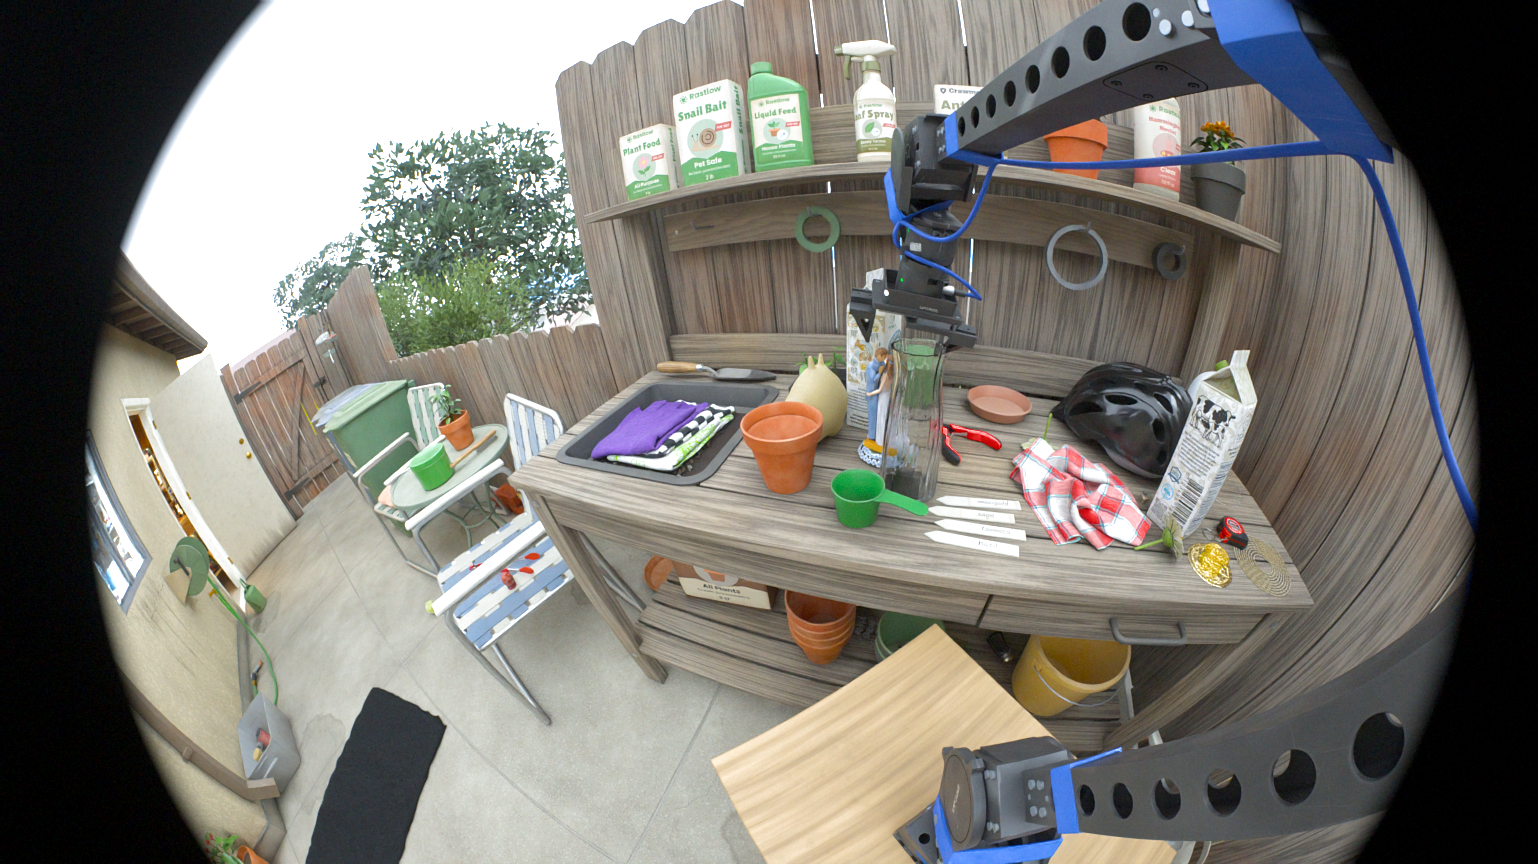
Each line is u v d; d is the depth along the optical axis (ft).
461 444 4.330
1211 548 1.066
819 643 2.644
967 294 1.266
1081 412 1.890
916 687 1.298
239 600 3.627
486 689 3.499
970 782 0.567
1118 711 2.119
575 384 4.286
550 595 3.183
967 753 0.644
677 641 3.336
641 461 2.272
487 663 2.574
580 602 4.676
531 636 4.201
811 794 1.016
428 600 4.611
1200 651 1.873
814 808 0.974
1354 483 0.621
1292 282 1.013
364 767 2.140
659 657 3.199
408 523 3.046
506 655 3.934
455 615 2.857
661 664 3.918
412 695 3.220
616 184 2.463
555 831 2.279
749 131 2.038
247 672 2.224
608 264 3.207
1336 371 0.744
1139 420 1.457
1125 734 1.735
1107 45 0.181
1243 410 0.808
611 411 2.725
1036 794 0.443
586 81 2.141
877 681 1.344
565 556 2.578
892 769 1.054
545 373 4.370
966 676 1.297
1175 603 0.984
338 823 1.336
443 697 3.301
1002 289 2.287
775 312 3.020
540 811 2.421
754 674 3.026
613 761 2.968
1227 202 0.921
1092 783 0.319
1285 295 1.118
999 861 0.526
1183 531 1.144
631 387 3.116
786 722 1.246
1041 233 1.834
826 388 1.884
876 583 1.562
